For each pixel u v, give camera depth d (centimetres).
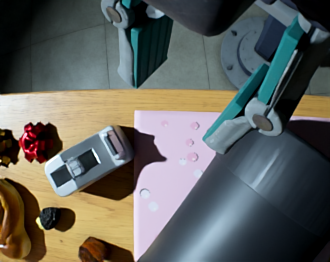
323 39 6.2
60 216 42.6
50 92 42.8
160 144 40.3
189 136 39.5
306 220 22.0
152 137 40.4
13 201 42.7
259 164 23.8
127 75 13.4
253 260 23.0
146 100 40.2
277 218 22.5
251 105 9.2
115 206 42.2
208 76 126.7
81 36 135.6
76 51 136.6
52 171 38.0
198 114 39.1
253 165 24.2
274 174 22.9
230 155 26.7
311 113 36.4
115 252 42.8
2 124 45.0
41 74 140.9
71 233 43.9
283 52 6.7
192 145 39.5
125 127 41.0
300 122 36.8
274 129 9.3
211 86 126.8
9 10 142.9
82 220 43.4
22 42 142.1
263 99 8.7
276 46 86.9
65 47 137.5
